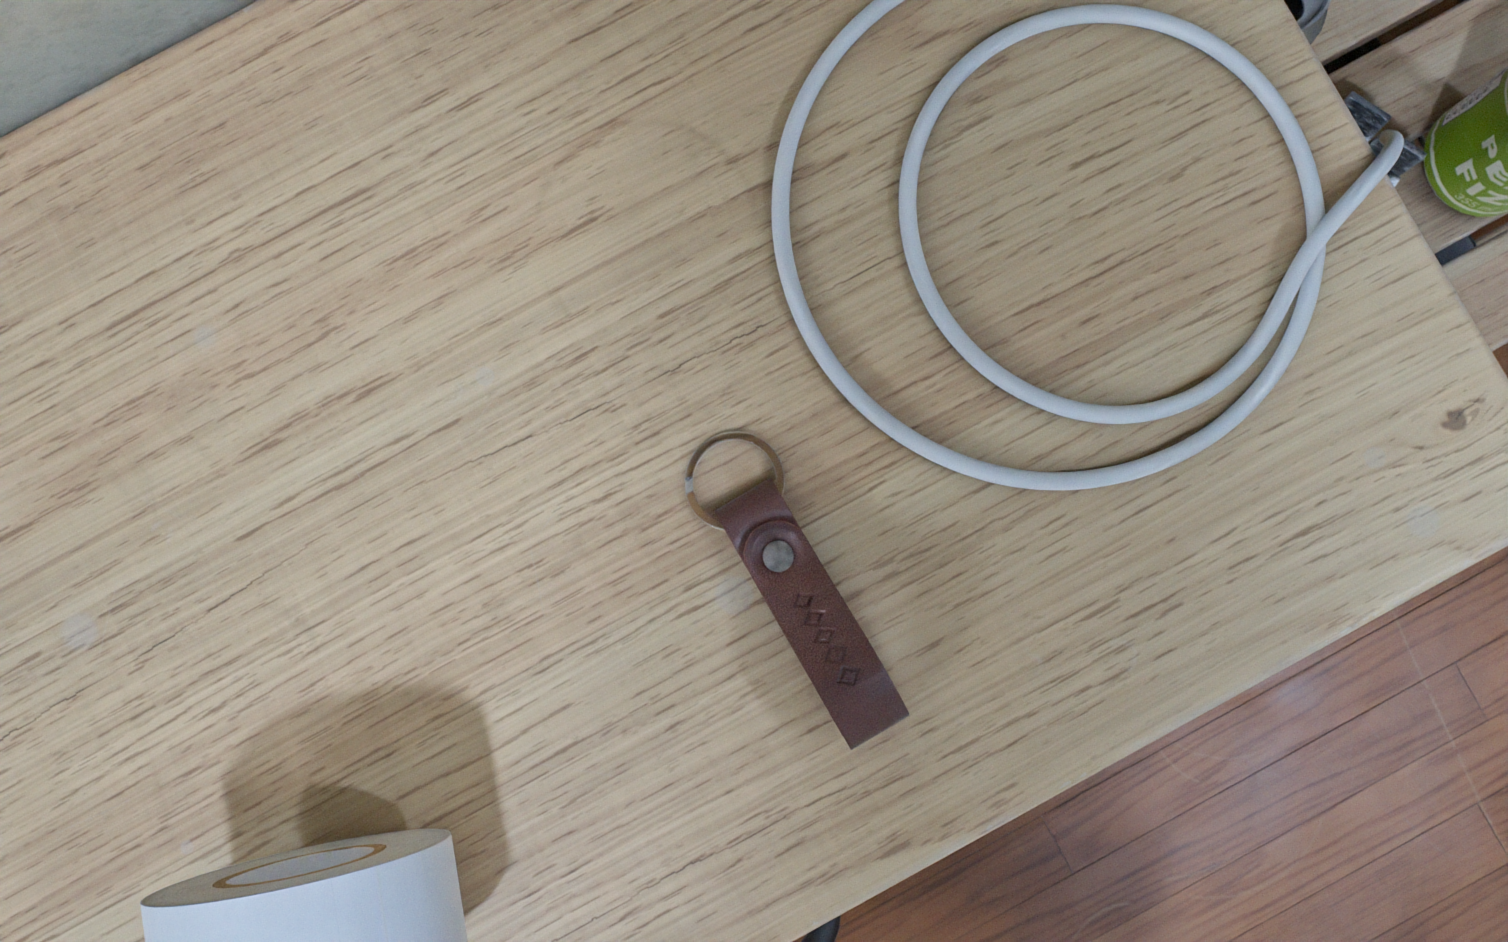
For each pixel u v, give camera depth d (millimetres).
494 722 406
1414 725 1185
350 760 406
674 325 415
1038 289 414
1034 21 416
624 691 406
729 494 411
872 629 406
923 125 414
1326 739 1185
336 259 419
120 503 414
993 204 417
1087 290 414
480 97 423
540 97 423
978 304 414
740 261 417
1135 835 1181
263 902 323
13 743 408
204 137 424
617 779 404
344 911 328
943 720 403
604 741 405
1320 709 1187
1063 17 416
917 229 412
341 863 381
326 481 413
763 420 412
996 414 411
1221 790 1183
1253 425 409
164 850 404
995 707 404
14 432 416
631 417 413
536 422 414
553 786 404
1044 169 417
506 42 424
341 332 417
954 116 419
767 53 422
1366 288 412
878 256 416
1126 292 414
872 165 419
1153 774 1185
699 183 419
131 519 413
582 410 414
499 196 420
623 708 406
